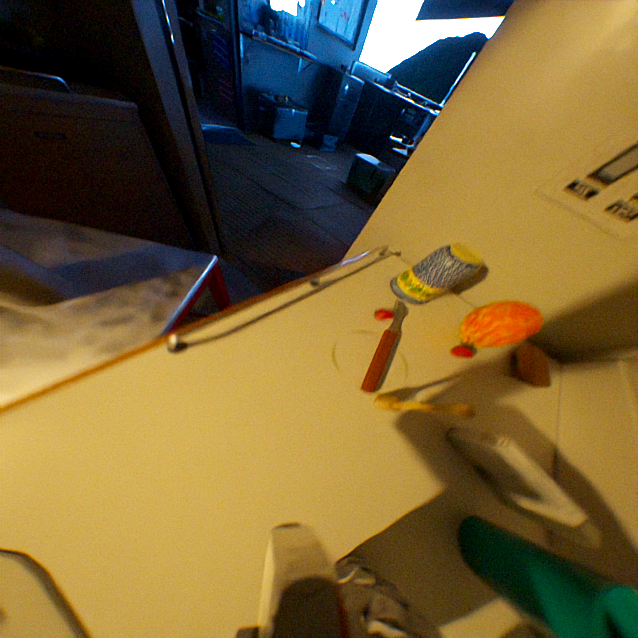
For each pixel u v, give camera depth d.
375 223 0.434
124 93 0.692
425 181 0.329
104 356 0.297
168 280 0.399
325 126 3.327
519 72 0.214
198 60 4.001
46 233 0.384
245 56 2.238
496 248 0.329
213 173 1.941
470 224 0.330
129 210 0.872
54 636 0.100
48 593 0.107
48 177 0.652
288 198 2.071
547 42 0.194
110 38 0.557
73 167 0.667
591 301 0.300
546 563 0.129
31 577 0.108
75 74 0.576
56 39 0.656
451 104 0.257
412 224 0.387
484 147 0.264
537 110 0.222
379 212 0.412
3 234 0.360
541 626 0.115
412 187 0.346
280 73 2.551
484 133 0.256
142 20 0.472
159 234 1.048
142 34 0.487
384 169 2.487
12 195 0.639
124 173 0.757
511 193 0.277
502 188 0.279
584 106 0.204
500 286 0.364
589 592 0.110
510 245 0.316
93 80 0.602
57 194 0.698
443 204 0.334
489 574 0.144
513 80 0.219
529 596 0.122
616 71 0.184
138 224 0.943
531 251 0.305
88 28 0.586
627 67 0.180
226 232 1.505
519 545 0.144
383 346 0.254
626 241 0.244
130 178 0.781
